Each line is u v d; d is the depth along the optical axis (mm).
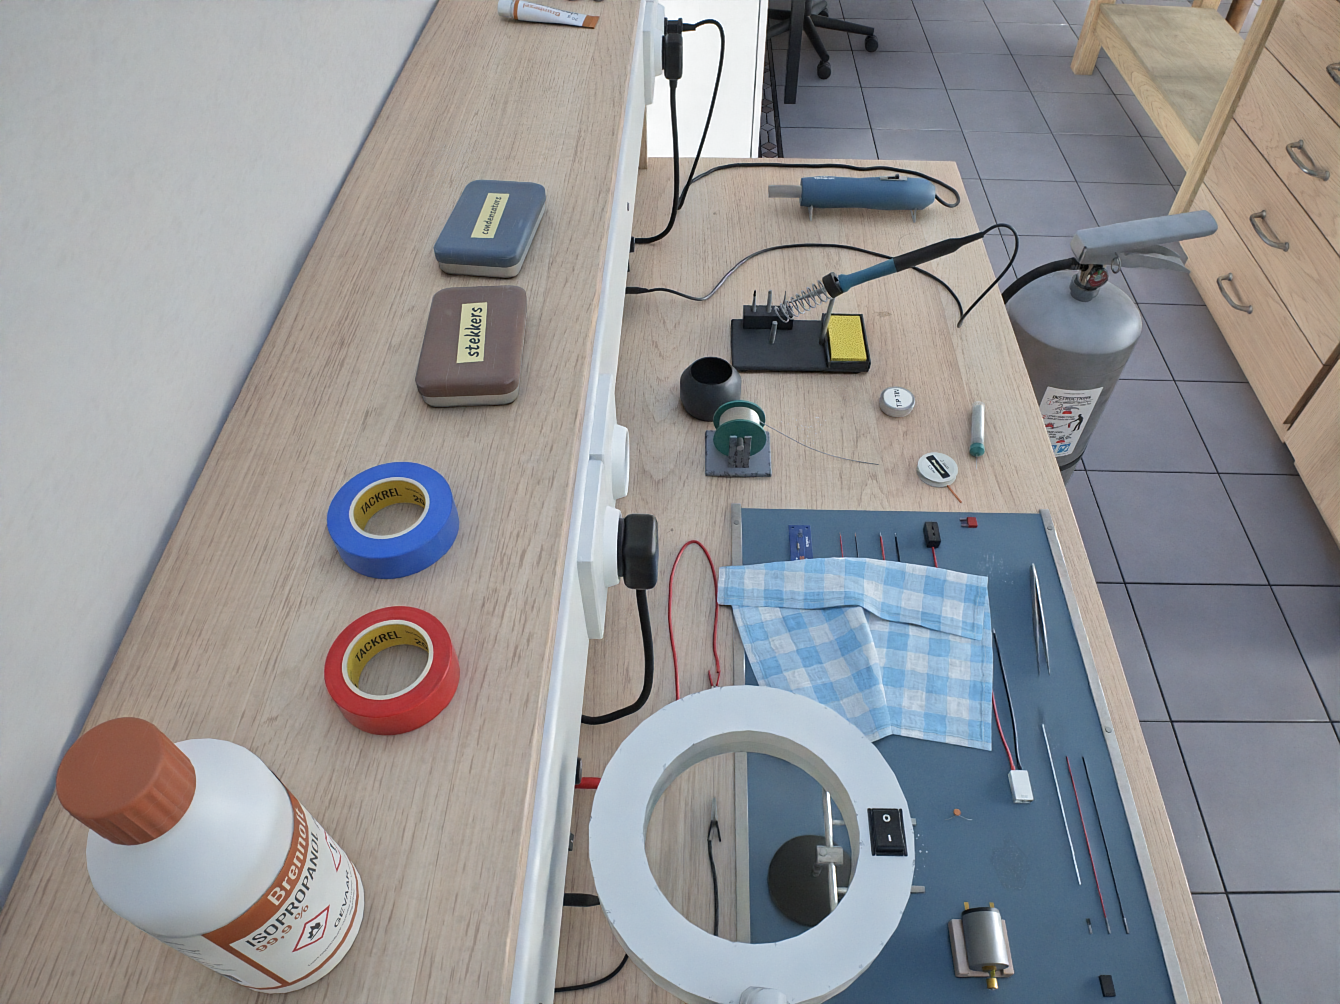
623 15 911
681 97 2376
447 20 910
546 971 410
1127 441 1999
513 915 356
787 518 904
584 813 715
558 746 440
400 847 373
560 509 490
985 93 3070
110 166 427
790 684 780
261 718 411
